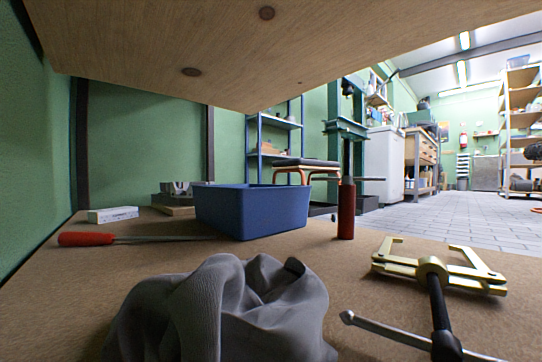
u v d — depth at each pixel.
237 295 0.133
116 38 0.326
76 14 0.258
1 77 0.228
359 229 0.470
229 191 0.388
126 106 0.887
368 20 0.298
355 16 0.291
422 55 3.203
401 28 0.309
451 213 1.498
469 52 2.898
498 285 0.167
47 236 0.434
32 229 0.348
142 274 0.243
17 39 0.259
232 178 1.300
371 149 1.992
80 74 0.432
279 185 0.592
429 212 1.566
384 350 0.129
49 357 0.111
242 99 0.639
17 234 0.284
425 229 1.035
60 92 0.565
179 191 0.758
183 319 0.096
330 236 0.416
